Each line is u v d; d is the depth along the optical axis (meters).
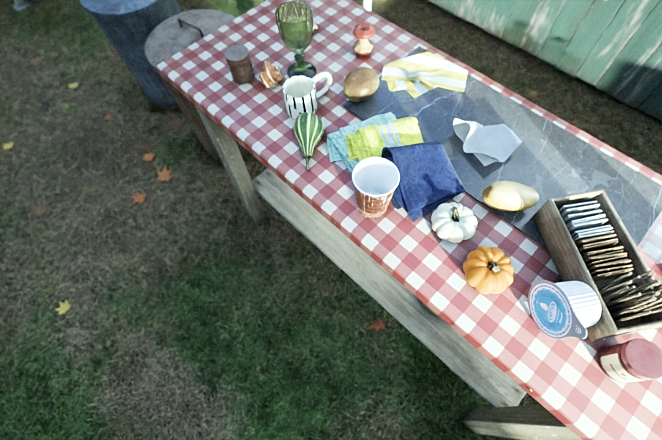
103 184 1.931
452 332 1.312
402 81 0.970
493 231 0.772
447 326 1.322
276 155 0.876
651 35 1.792
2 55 2.428
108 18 1.640
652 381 0.634
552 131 0.885
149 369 1.510
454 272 0.733
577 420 0.610
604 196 0.709
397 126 0.815
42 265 1.733
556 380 0.639
